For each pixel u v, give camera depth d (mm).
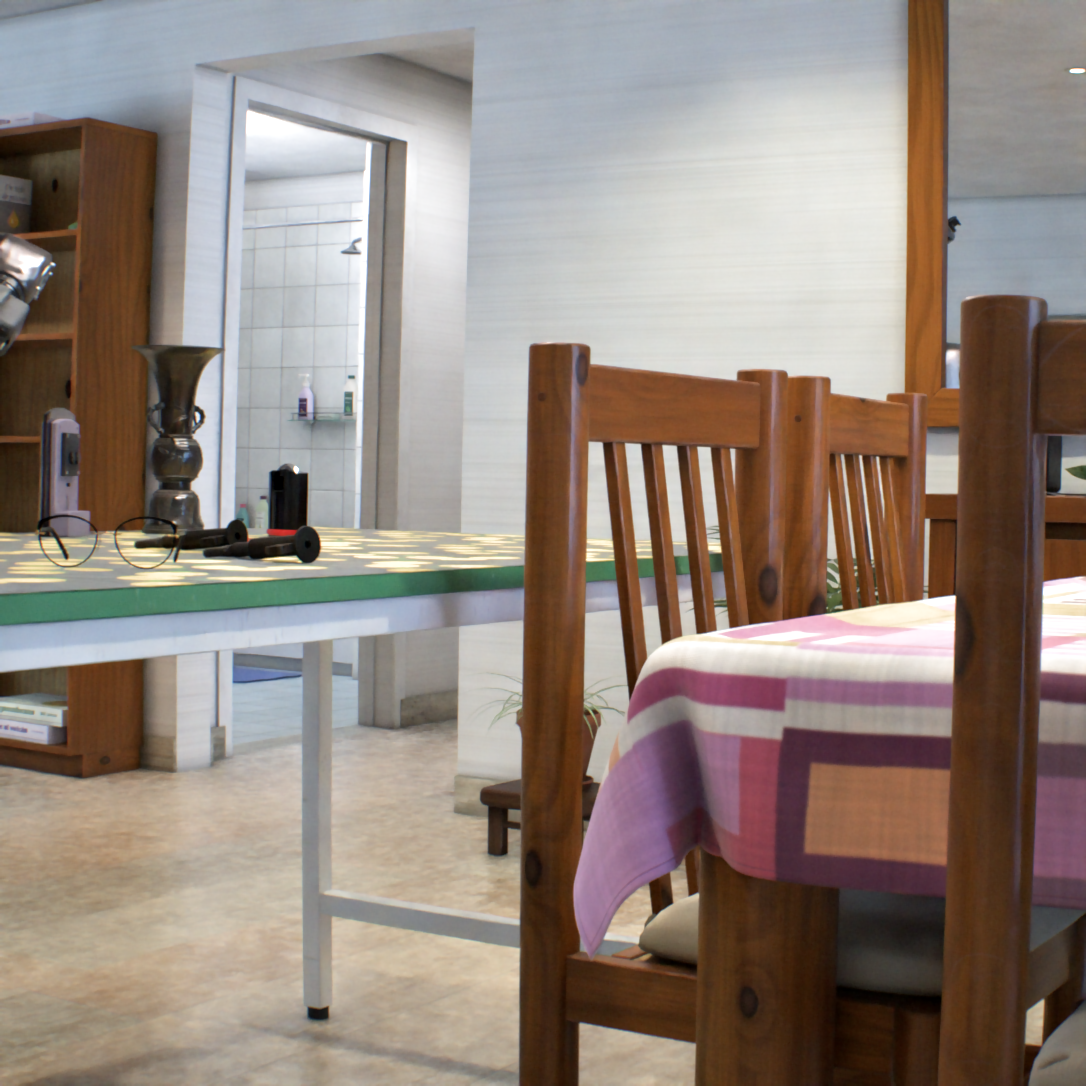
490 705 4924
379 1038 2906
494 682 4919
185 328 5445
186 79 5454
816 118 4531
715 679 1525
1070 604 2148
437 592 1816
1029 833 1241
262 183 9325
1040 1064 1336
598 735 4775
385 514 6589
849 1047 1635
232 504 5778
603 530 4778
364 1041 2886
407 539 2603
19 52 5795
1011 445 1232
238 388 9356
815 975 1552
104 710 5317
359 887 4003
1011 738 1231
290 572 1708
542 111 4884
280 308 9242
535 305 4881
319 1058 2785
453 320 6872
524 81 4911
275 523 2462
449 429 6861
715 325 4645
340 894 2983
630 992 1745
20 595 1330
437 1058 2815
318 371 9125
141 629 1460
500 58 4947
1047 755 1395
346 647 8145
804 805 1483
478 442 4953
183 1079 2641
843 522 2376
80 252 5211
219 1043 2830
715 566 2359
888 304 4440
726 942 1550
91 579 1515
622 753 1548
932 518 3856
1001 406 1233
